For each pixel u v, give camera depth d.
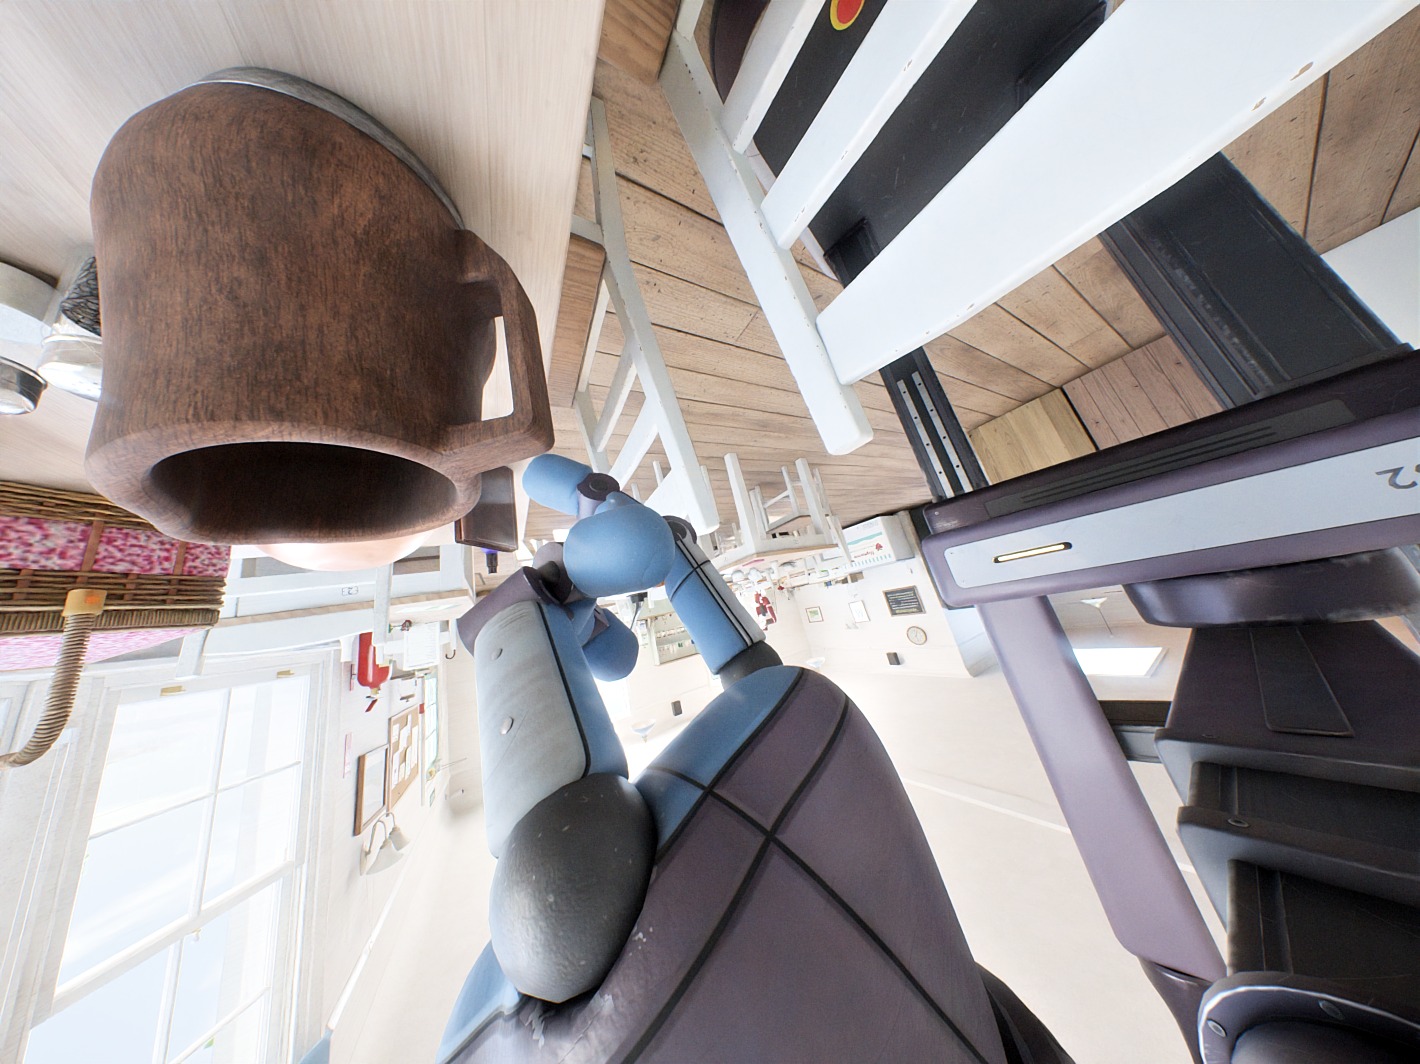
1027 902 1.756
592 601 0.090
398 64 0.145
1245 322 0.415
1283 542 0.254
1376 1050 0.078
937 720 3.992
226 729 1.328
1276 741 0.164
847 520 5.758
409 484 0.193
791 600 8.163
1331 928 0.106
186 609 0.423
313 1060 1.298
